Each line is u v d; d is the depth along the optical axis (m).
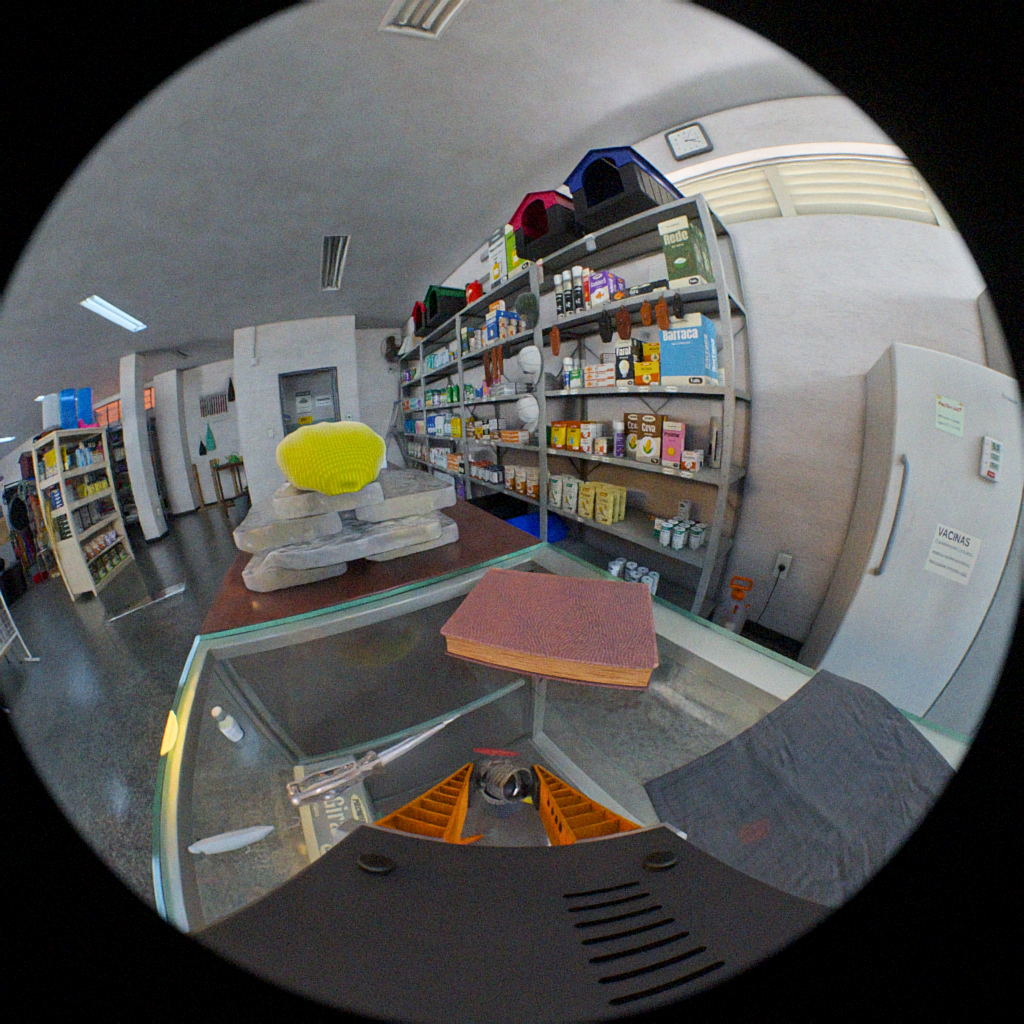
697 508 1.443
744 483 1.153
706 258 0.839
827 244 0.407
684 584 1.573
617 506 1.600
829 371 0.670
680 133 0.564
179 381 3.457
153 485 2.645
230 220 0.971
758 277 0.796
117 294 0.747
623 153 0.649
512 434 2.197
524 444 2.120
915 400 0.194
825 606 0.732
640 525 1.553
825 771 0.059
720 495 0.992
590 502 1.685
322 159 0.817
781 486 1.004
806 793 0.055
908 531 0.259
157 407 3.190
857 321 0.460
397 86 0.414
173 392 3.347
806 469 0.877
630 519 1.649
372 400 5.155
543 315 2.129
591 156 0.772
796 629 0.939
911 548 0.247
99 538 1.401
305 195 1.102
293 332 3.488
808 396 0.797
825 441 0.769
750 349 0.975
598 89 0.441
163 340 2.097
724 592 1.336
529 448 2.036
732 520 1.265
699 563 1.118
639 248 1.207
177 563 2.115
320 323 3.672
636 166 0.667
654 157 0.795
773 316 0.819
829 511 0.793
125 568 1.790
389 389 5.271
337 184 1.110
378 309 3.896
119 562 1.722
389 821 0.051
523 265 1.648
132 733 0.381
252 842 0.055
